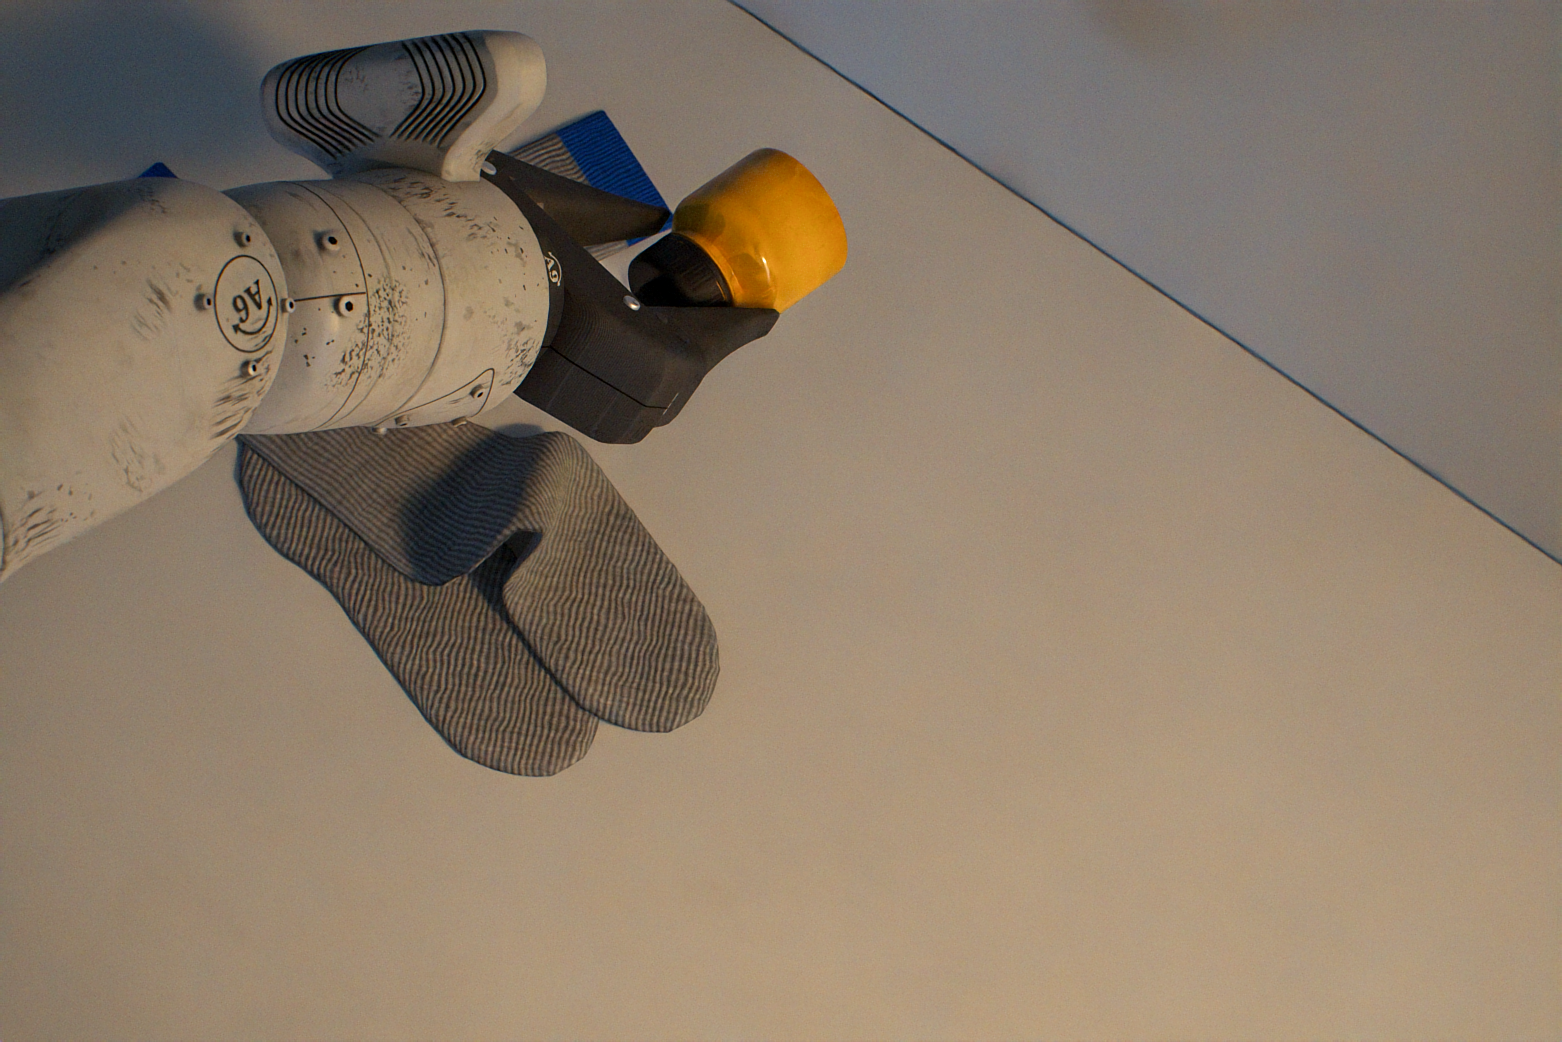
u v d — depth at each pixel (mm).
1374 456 1448
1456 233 1314
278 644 1418
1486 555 1427
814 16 1517
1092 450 1452
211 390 950
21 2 1562
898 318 1481
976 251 1495
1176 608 1419
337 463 1446
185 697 1408
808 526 1438
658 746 1395
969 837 1376
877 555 1432
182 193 955
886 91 1522
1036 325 1479
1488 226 1298
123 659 1416
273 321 966
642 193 1507
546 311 1115
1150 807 1380
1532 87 1223
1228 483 1444
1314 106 1318
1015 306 1483
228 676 1412
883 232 1500
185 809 1386
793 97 1532
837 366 1471
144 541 1440
